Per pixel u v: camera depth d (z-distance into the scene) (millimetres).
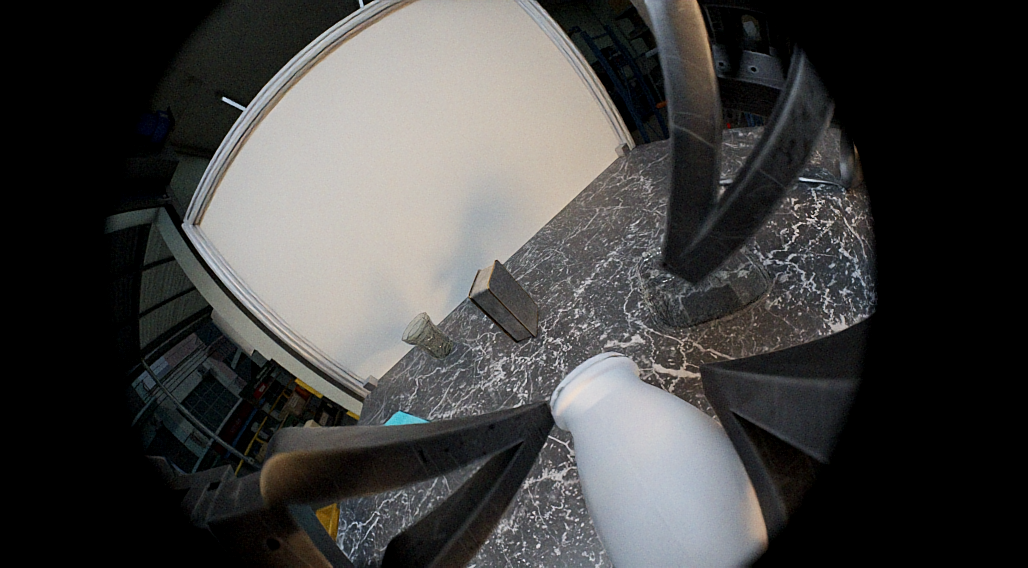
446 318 643
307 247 482
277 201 419
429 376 466
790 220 121
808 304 78
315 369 978
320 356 550
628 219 383
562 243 499
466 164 538
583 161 621
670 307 211
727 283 168
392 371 628
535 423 58
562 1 2336
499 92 493
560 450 185
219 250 384
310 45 277
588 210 526
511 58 463
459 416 316
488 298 305
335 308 552
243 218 393
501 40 436
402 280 586
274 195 412
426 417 363
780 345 91
